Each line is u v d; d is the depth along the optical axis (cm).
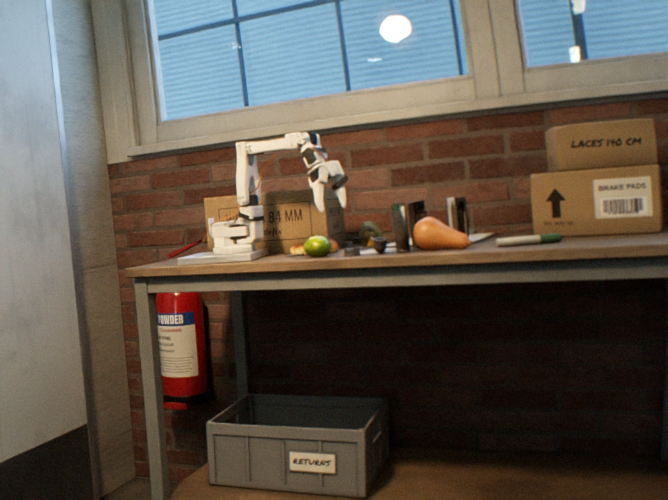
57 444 216.6
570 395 169.8
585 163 136.0
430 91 187.0
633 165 131.0
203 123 231.7
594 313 164.3
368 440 165.3
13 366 202.9
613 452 163.7
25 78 210.6
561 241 129.4
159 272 169.5
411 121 188.8
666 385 146.0
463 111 176.8
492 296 181.1
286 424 200.8
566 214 138.3
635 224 128.2
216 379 236.9
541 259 118.7
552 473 155.3
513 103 168.4
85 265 240.6
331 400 192.5
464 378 187.7
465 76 181.8
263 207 174.5
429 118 185.9
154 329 176.1
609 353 162.8
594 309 164.2
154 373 175.6
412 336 196.0
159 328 229.4
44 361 213.3
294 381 220.2
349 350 208.0
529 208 172.2
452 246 136.2
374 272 140.5
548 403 173.7
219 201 180.3
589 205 134.5
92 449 230.1
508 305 178.4
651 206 125.3
